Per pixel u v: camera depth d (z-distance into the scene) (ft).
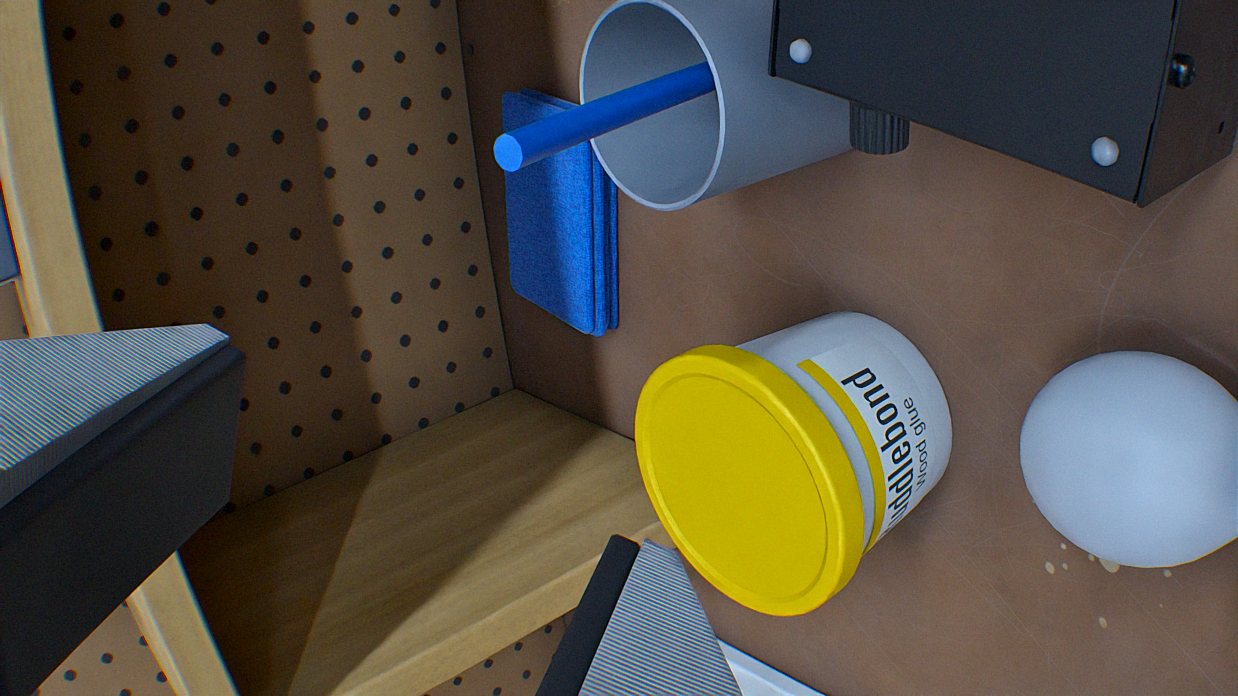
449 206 1.776
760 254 1.373
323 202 1.586
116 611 1.385
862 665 1.504
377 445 1.749
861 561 1.429
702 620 0.187
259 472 1.574
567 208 1.545
